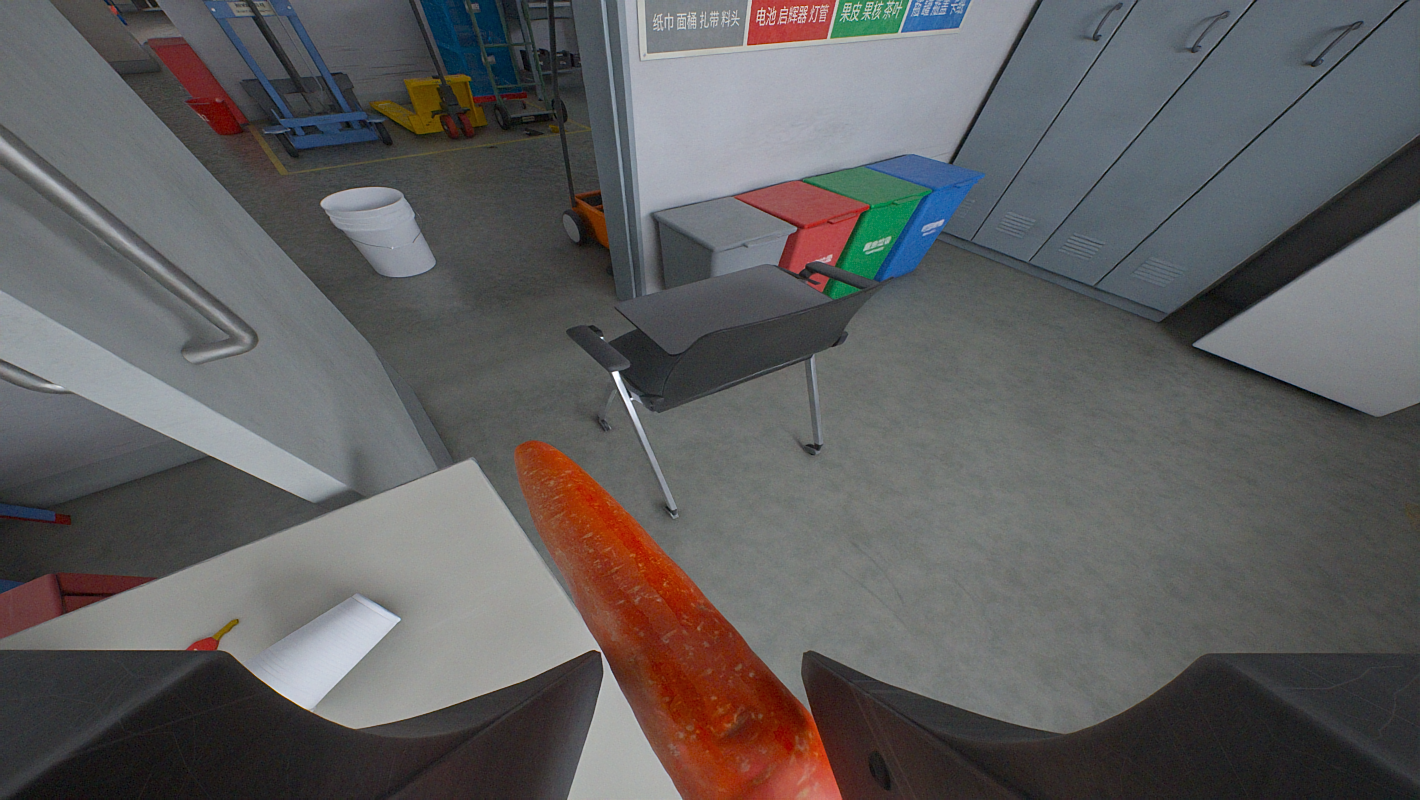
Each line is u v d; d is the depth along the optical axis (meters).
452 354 1.677
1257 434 1.464
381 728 0.059
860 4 1.274
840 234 1.567
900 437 1.431
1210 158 1.501
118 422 1.135
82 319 0.284
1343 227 1.663
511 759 0.069
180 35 6.493
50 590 0.660
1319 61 1.242
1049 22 1.600
